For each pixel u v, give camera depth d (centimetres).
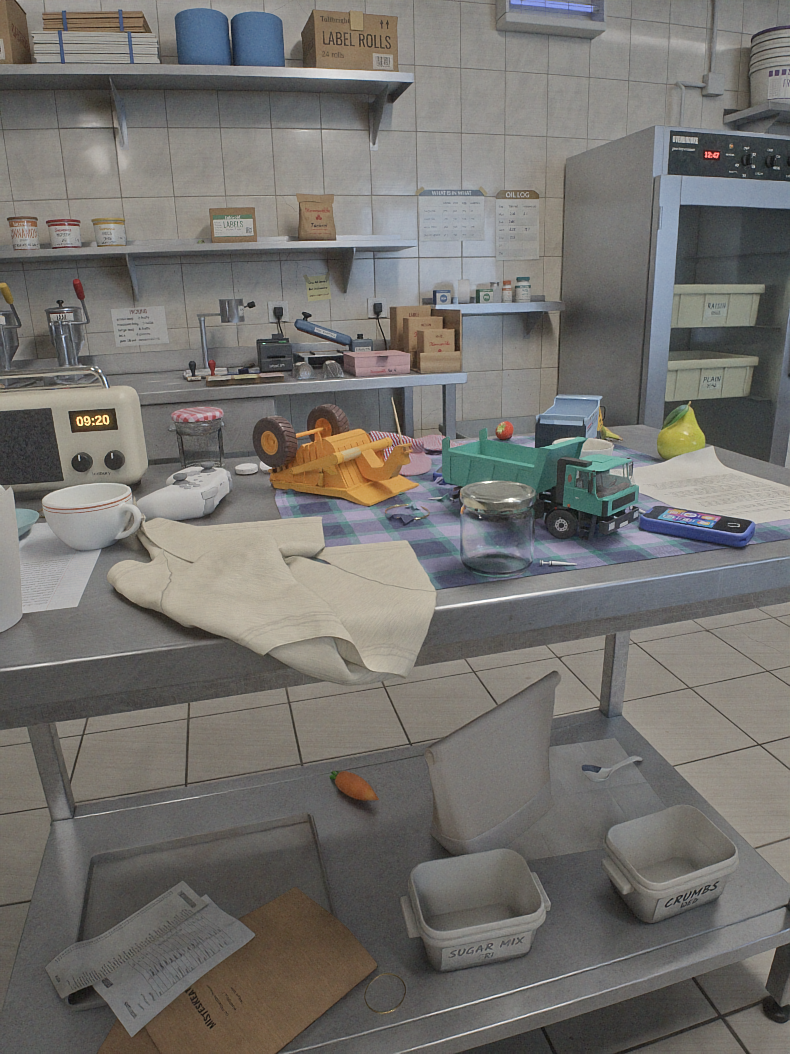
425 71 271.3
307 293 286.1
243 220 252.1
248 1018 88.2
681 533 76.3
